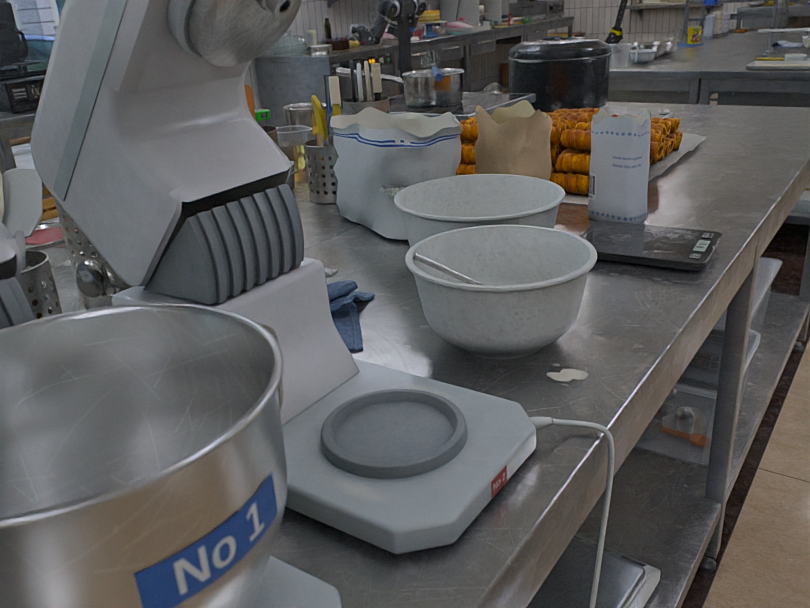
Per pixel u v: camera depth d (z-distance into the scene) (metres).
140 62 0.637
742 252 1.248
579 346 0.952
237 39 0.640
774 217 1.479
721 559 1.758
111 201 0.709
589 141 1.593
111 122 0.669
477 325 0.873
